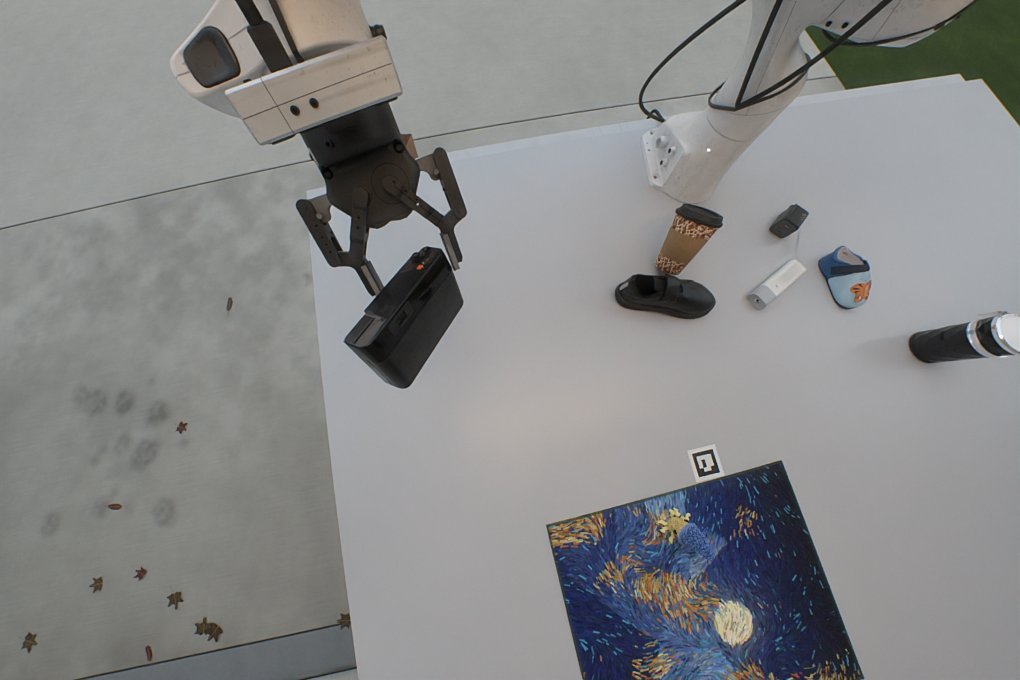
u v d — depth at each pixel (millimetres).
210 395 1282
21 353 1328
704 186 581
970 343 470
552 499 493
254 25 129
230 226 1473
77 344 1337
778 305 568
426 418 523
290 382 1294
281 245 1446
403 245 598
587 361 544
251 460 1221
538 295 573
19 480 1201
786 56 379
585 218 611
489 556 474
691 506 487
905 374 537
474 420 522
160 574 1123
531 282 579
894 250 596
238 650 1067
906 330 556
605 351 548
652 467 503
